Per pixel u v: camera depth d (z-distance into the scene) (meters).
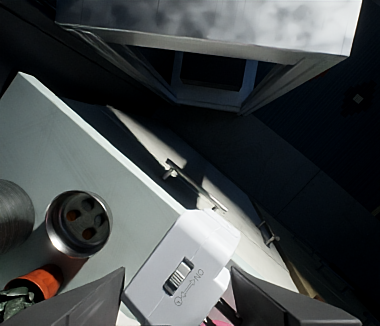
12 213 0.263
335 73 1.020
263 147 1.088
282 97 1.056
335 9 0.245
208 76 0.847
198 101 0.961
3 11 0.261
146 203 0.278
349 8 0.244
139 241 0.283
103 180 0.283
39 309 0.082
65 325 0.078
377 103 1.009
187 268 0.122
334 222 1.074
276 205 1.102
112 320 0.119
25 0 0.273
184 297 0.120
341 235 1.075
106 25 0.278
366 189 1.042
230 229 0.170
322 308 0.081
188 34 0.266
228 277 0.132
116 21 0.276
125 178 0.279
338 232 1.076
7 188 0.277
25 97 0.287
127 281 0.290
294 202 1.090
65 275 0.300
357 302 0.741
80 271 0.297
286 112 1.059
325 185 1.067
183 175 0.373
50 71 0.378
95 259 0.293
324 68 0.292
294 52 0.257
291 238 0.896
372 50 0.995
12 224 0.261
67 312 0.079
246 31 0.258
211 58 0.840
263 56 0.290
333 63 0.271
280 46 0.255
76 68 0.424
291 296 0.093
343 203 1.063
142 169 0.355
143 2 0.270
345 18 0.245
